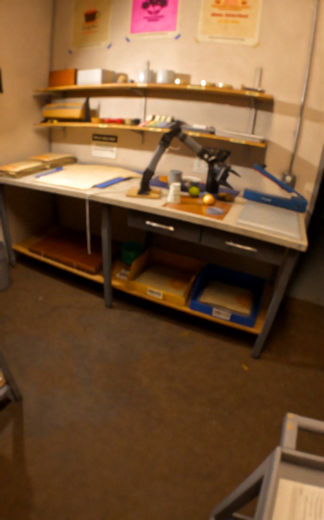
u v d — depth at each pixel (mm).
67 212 2872
